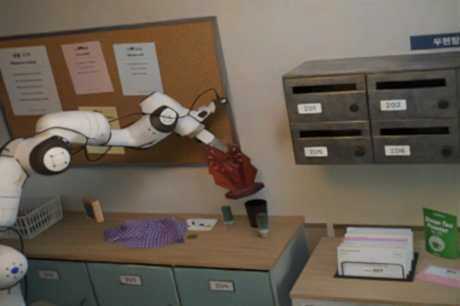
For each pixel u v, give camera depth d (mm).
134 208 2376
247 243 1989
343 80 1643
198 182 2237
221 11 1956
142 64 2102
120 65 2130
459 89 1558
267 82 2002
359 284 1813
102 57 2140
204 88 2066
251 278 1871
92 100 2225
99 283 2078
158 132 1838
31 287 2190
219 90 2051
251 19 1936
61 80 2233
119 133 1870
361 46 1862
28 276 2173
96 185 2390
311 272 1918
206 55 2017
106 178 2361
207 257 1923
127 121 2213
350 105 1640
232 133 2094
